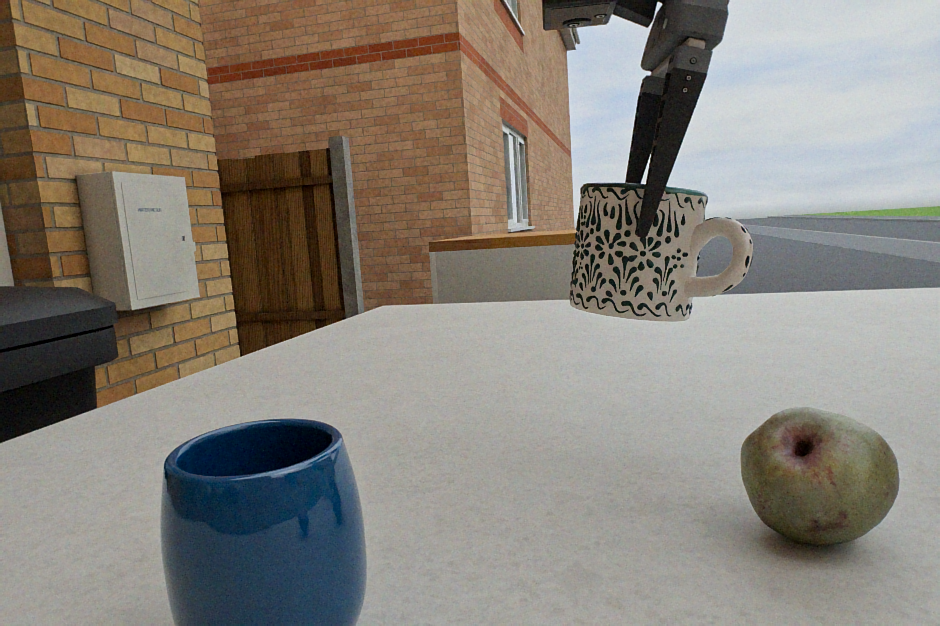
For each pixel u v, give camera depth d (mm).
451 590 317
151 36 2354
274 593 235
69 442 603
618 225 404
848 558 321
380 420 609
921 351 737
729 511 380
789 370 692
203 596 234
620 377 710
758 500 333
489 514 397
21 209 1907
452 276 2316
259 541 233
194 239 2558
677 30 353
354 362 888
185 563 236
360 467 491
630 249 403
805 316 1013
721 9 348
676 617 284
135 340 2237
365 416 626
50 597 334
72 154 2007
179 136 2489
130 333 2216
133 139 2254
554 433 540
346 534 256
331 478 253
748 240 390
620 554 340
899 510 367
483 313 1287
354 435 569
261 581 233
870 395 585
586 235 423
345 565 255
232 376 849
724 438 501
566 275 2212
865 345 786
